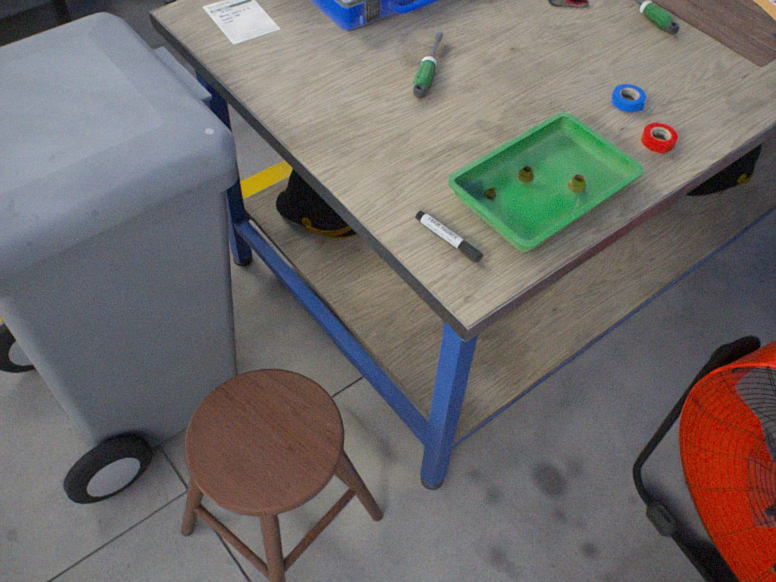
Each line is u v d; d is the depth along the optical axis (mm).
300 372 2030
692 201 2174
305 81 1500
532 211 1310
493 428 1954
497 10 1669
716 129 1462
